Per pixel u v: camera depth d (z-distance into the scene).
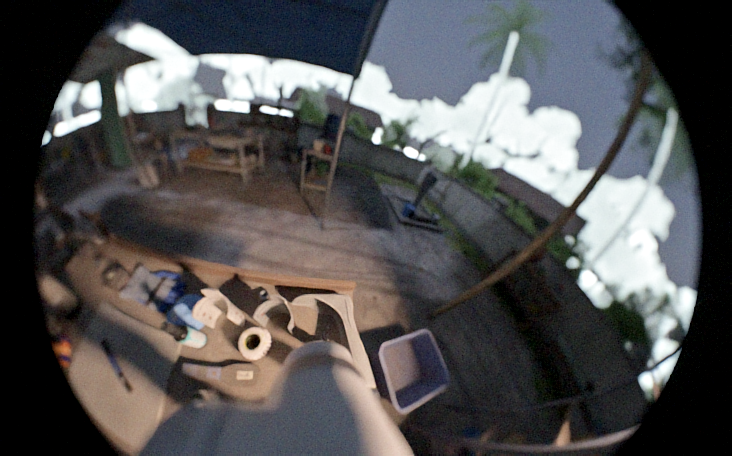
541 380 0.813
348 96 0.905
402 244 2.137
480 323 1.379
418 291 1.523
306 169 3.280
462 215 3.388
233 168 1.814
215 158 1.754
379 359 0.725
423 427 0.476
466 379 0.858
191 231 1.068
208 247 1.048
